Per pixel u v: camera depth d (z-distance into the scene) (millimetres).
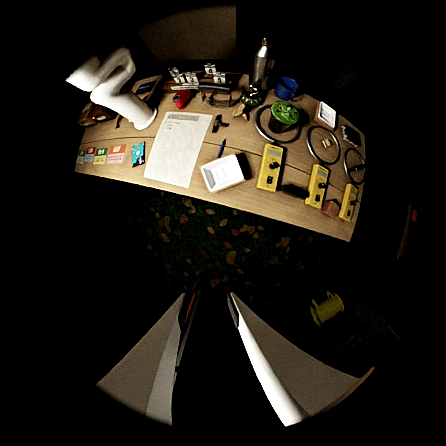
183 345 588
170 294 1422
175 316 53
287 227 1203
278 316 1451
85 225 1284
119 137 395
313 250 1274
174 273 1358
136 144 406
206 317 1462
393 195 1066
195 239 1238
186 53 634
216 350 1709
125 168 425
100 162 414
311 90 900
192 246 1273
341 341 1192
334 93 767
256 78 273
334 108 912
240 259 1280
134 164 416
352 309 1440
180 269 1344
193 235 1231
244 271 1328
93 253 1355
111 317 1703
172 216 1234
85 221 1266
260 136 400
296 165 416
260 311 1423
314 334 1638
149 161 420
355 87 437
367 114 682
